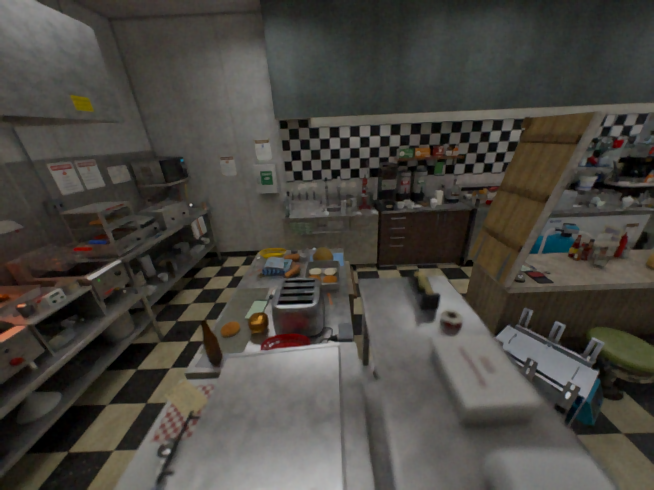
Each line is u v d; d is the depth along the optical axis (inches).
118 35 112.07
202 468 25.32
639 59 108.93
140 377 80.73
